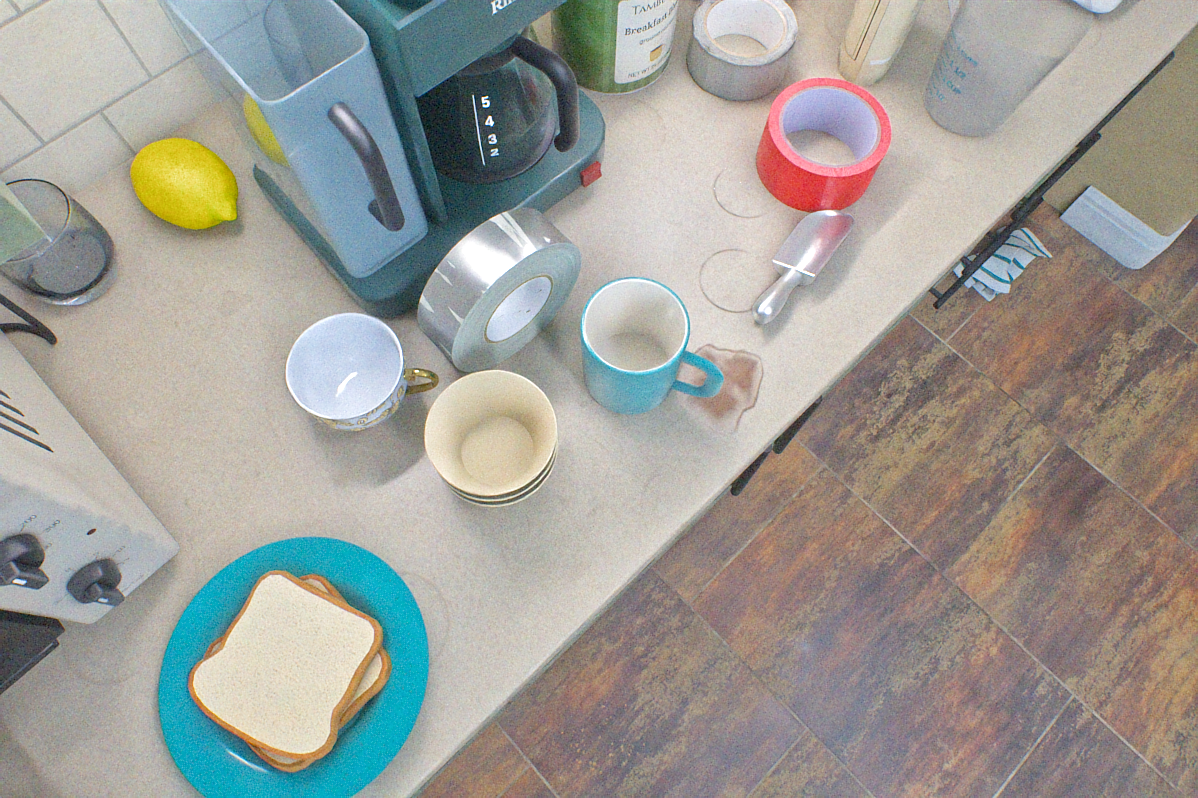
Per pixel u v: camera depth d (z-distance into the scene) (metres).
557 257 0.624
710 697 1.452
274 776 0.562
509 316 0.678
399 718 0.576
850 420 1.653
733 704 1.448
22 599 0.509
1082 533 1.572
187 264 0.732
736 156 0.784
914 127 0.800
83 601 0.536
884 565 1.544
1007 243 1.741
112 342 0.702
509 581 0.631
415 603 0.604
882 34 0.756
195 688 0.565
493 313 0.614
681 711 1.443
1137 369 1.705
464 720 0.593
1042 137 0.798
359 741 0.571
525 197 0.714
